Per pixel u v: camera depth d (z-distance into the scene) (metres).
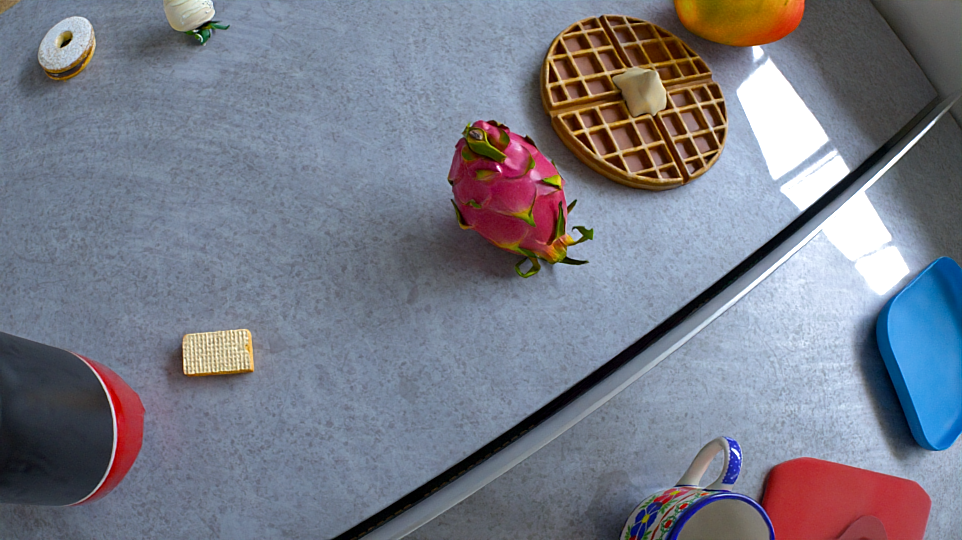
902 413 0.510
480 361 0.450
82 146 0.434
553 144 0.511
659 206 0.514
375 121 0.487
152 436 0.389
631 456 0.451
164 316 0.414
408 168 0.481
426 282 0.459
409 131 0.490
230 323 0.423
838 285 0.532
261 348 0.423
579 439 0.447
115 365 0.396
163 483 0.381
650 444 0.456
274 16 0.499
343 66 0.497
